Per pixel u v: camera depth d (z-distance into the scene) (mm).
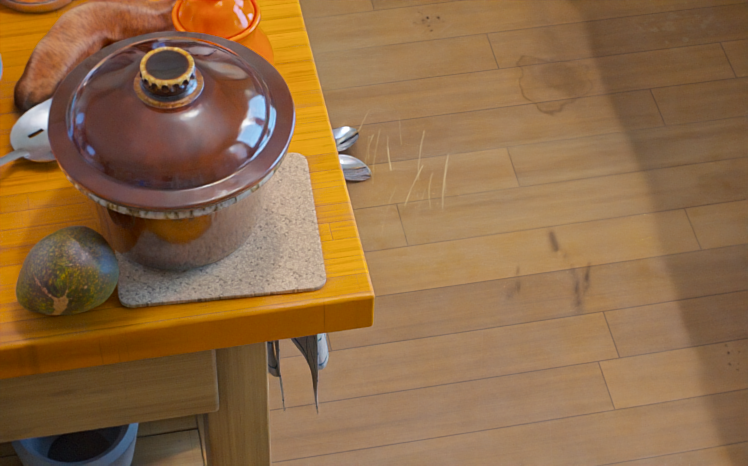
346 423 2470
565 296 2622
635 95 2889
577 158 2798
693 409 2498
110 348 1597
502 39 2964
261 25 1837
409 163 2782
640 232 2704
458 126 2835
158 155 1507
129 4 1789
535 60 2935
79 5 1787
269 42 1752
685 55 2951
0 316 1590
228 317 1598
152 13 1794
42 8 1836
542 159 2794
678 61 2942
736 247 2689
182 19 1698
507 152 2802
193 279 1616
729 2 3037
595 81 2907
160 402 1720
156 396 1712
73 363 1602
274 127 1561
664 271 2656
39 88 1733
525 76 2910
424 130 2828
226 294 1606
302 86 1782
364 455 2437
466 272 2646
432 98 2873
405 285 2628
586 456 2445
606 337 2576
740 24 3003
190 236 1561
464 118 2847
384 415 2480
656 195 2752
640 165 2791
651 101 2881
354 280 1626
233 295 1606
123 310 1598
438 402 2496
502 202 2735
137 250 1590
